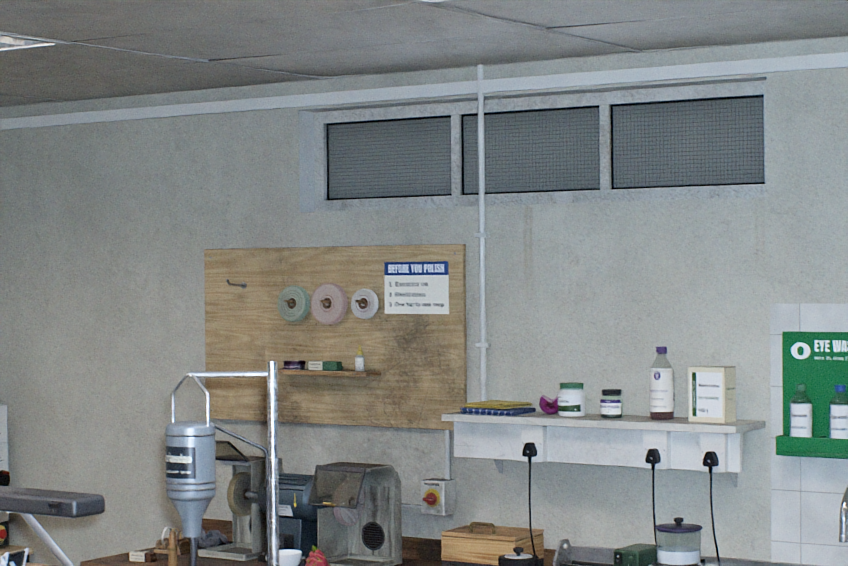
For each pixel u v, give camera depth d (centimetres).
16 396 681.0
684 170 538.1
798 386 499.7
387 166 598.0
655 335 532.2
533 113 566.8
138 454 646.7
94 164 657.3
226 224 622.8
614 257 539.5
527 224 556.1
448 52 531.4
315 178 611.9
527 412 546.7
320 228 600.3
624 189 546.9
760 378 513.9
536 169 566.4
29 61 541.7
